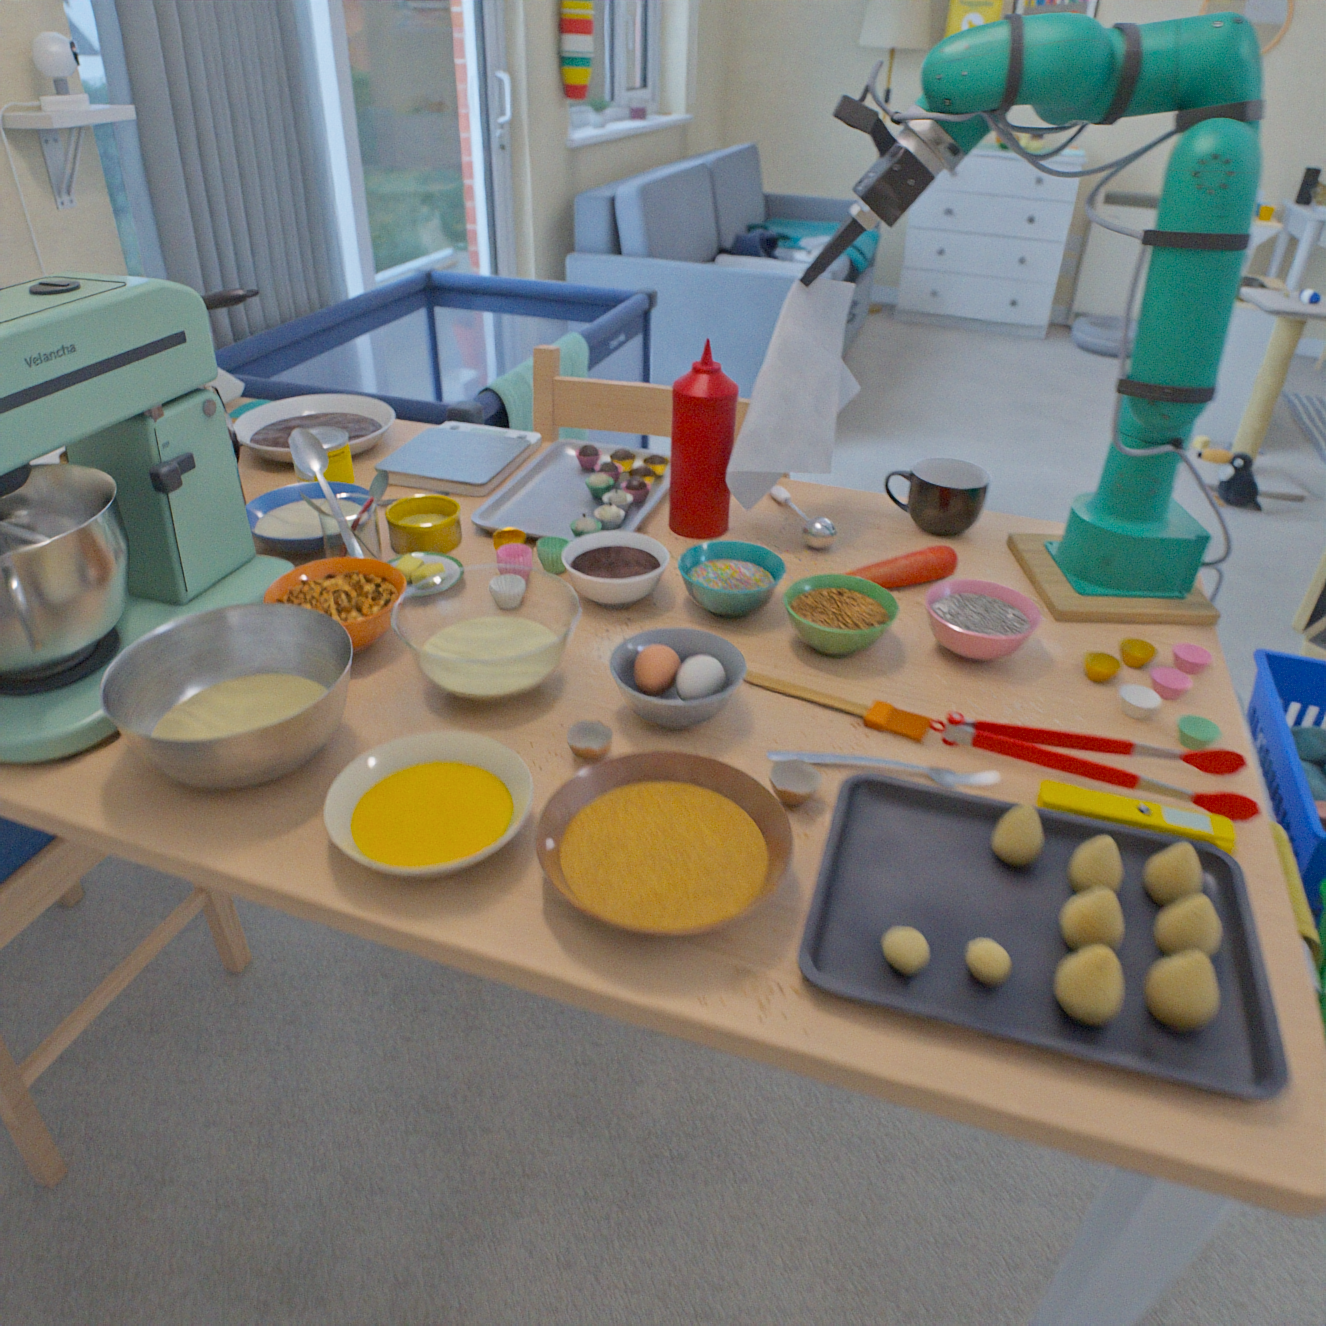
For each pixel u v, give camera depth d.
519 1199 1.242
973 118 0.914
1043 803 0.784
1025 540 1.181
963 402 3.972
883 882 0.724
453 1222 1.214
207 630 0.852
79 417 0.795
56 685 0.840
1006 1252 1.196
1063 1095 0.580
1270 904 0.713
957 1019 0.603
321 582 0.985
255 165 1.936
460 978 1.534
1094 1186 1.269
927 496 1.184
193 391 0.929
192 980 1.511
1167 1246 0.653
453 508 1.171
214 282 1.903
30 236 1.579
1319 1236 1.209
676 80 4.477
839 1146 1.314
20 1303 1.104
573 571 1.011
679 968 0.656
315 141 2.098
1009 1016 0.626
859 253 4.356
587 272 3.390
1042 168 0.969
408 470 1.295
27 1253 1.153
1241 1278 1.166
